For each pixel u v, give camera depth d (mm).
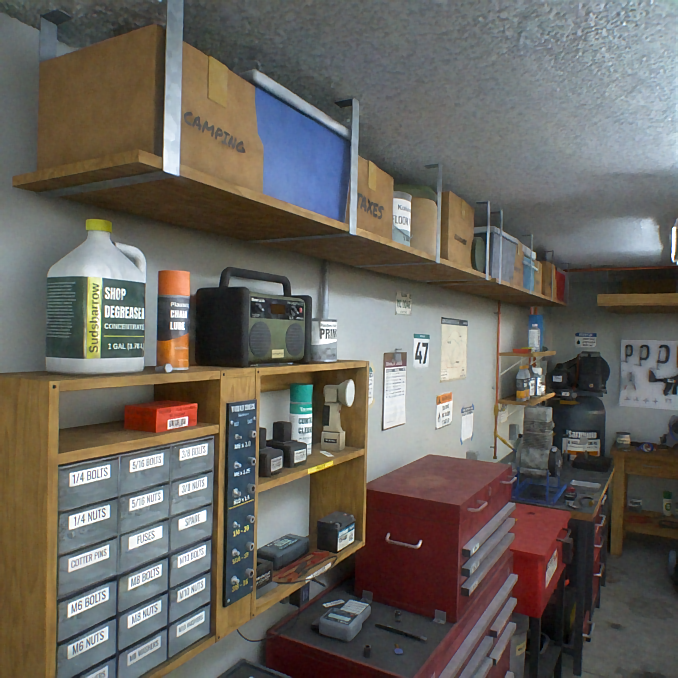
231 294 1317
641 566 4637
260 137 1077
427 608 1782
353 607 1758
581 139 1576
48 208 1082
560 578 3052
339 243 1502
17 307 1035
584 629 3261
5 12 998
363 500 1799
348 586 1987
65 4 968
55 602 895
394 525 1839
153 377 1057
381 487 1914
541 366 5160
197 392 1248
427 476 2078
